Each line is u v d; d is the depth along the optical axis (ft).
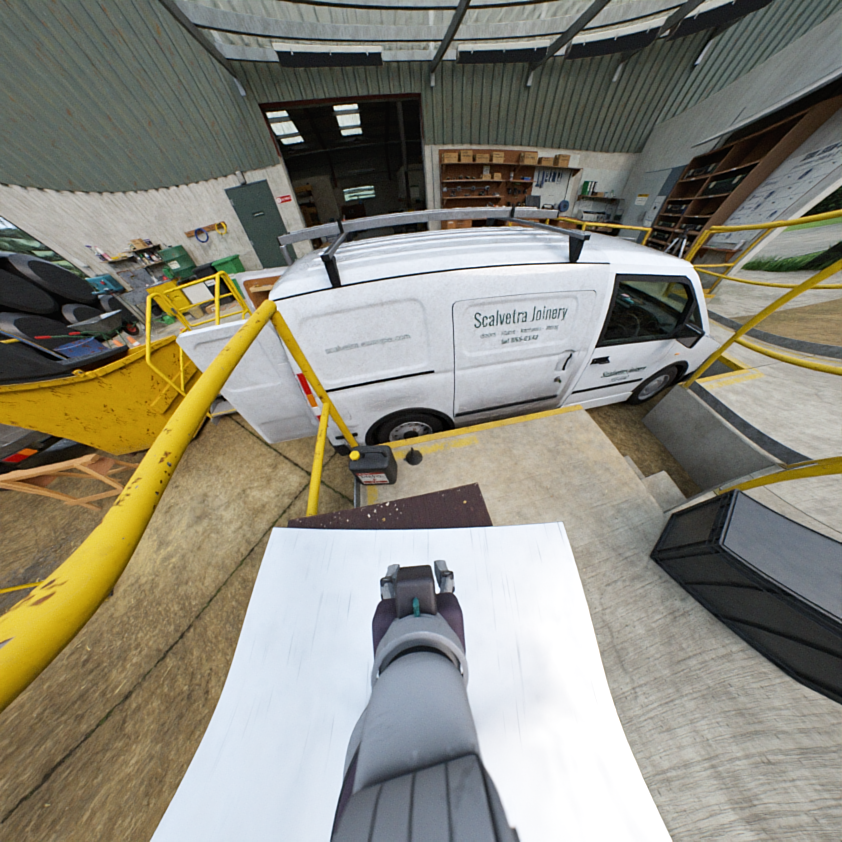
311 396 4.551
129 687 3.729
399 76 8.958
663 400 6.539
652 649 2.451
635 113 11.175
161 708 3.519
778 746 2.005
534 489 4.293
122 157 9.308
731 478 4.768
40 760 3.410
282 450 7.871
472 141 11.396
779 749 1.997
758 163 8.414
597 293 4.129
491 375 5.075
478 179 12.777
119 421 6.549
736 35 10.441
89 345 7.655
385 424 5.911
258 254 14.302
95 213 10.395
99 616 4.521
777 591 1.889
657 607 2.757
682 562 2.722
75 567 0.589
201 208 11.249
